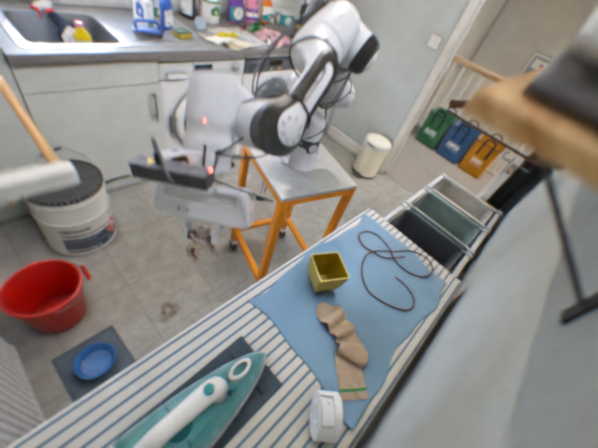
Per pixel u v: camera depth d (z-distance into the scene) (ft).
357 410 2.097
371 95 9.057
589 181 0.718
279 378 2.108
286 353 2.240
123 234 5.779
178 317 4.990
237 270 5.912
